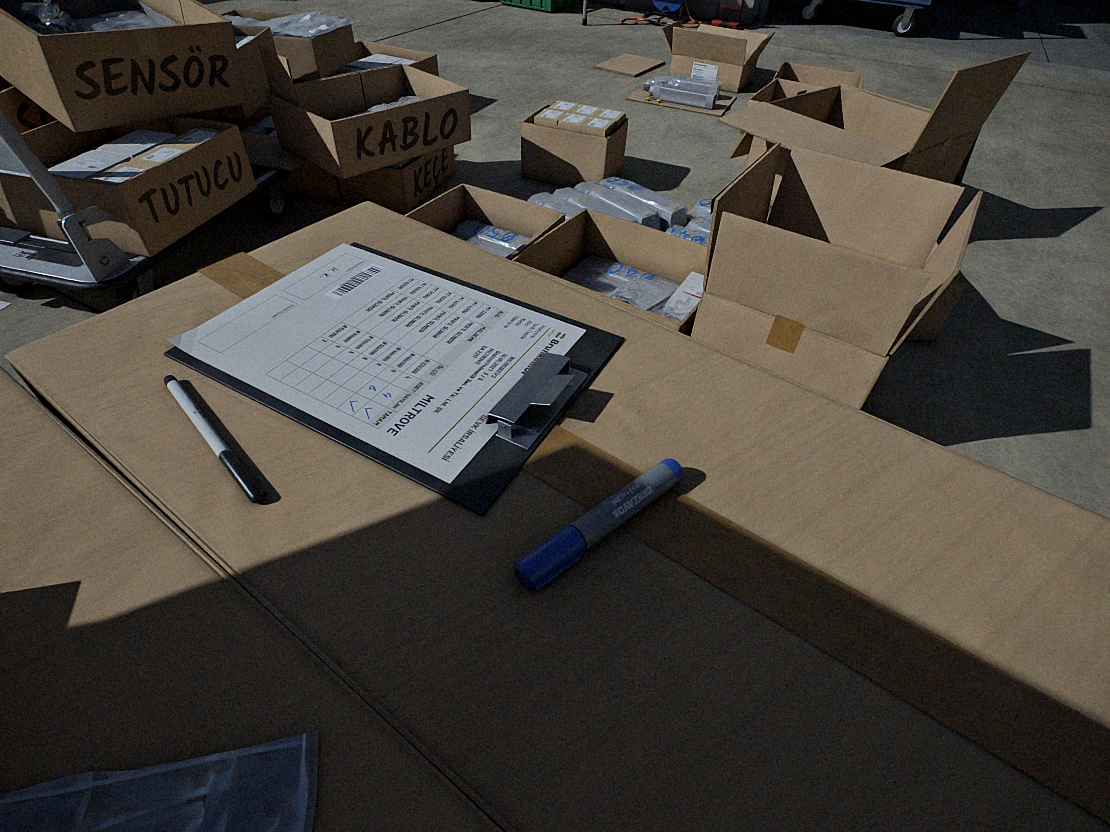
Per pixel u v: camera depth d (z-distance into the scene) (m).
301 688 0.306
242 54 1.665
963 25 3.997
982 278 1.559
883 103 1.806
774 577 0.362
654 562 0.368
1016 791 0.285
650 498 0.390
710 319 1.016
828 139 1.516
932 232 1.034
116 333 0.510
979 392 1.221
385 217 0.684
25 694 0.299
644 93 2.591
